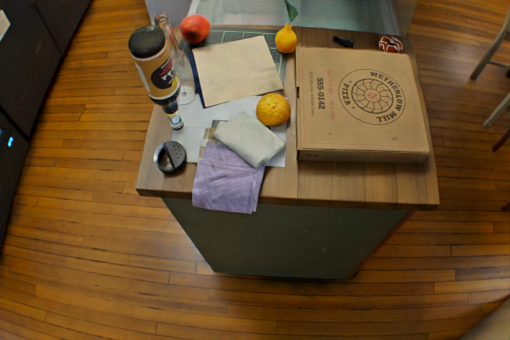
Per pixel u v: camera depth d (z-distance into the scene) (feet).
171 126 2.675
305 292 5.068
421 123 2.459
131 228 5.524
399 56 2.720
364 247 3.599
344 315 4.905
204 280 5.178
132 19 7.499
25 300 5.017
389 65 2.680
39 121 6.461
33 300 5.023
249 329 4.873
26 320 4.875
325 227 3.102
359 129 2.447
